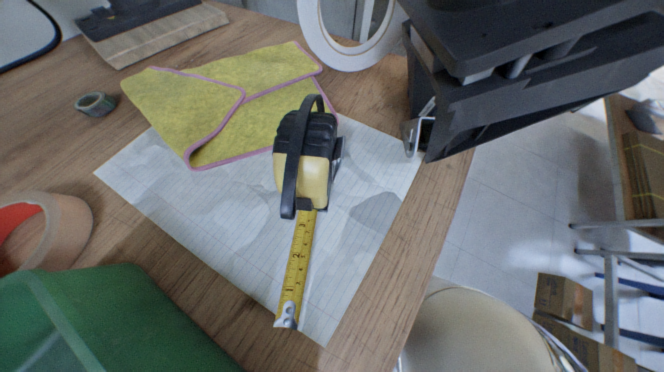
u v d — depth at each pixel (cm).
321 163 7.5
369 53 17.8
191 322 9.8
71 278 7.8
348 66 19.3
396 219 13.1
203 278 11.2
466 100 5.7
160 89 17.0
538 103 5.8
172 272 11.3
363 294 11.1
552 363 20.1
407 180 14.3
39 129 16.1
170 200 13.3
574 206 102.5
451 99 5.9
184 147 13.4
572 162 116.1
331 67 20.2
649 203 73.8
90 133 16.0
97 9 19.9
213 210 13.0
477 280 85.4
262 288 11.0
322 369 9.5
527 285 84.5
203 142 14.3
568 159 117.0
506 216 99.2
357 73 19.9
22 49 20.8
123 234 12.2
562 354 21.3
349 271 11.6
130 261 11.5
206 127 15.5
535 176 110.6
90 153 15.0
